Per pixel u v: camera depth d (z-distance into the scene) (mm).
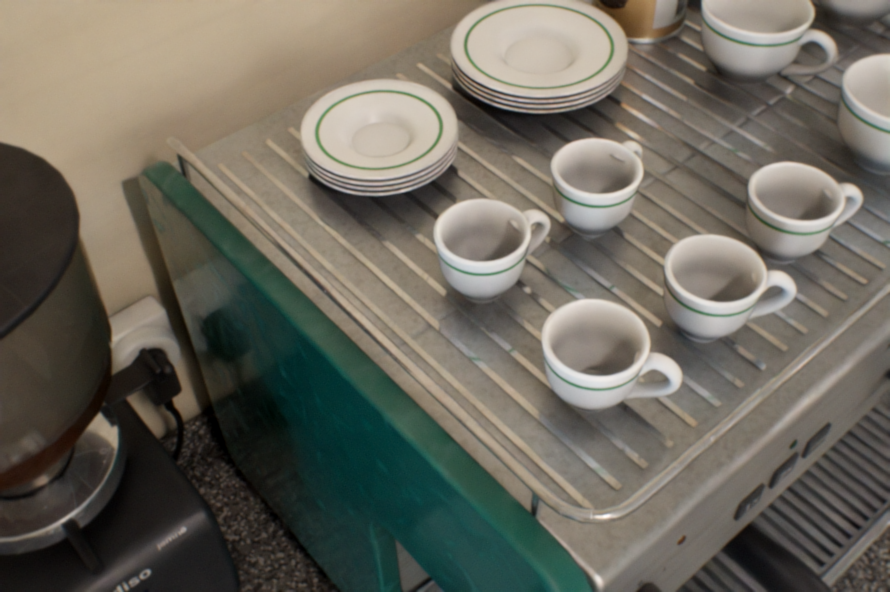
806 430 638
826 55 846
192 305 829
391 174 705
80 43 740
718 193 731
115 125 802
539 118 795
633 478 569
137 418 748
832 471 958
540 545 523
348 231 712
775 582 704
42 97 745
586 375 553
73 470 672
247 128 795
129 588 672
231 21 819
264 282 656
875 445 977
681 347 633
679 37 866
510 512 537
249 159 767
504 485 568
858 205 671
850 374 630
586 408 579
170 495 700
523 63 813
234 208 731
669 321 648
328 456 728
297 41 878
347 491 736
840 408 669
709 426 592
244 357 777
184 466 1096
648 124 787
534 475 530
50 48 726
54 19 716
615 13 851
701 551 635
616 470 573
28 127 751
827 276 672
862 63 733
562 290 669
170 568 691
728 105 800
